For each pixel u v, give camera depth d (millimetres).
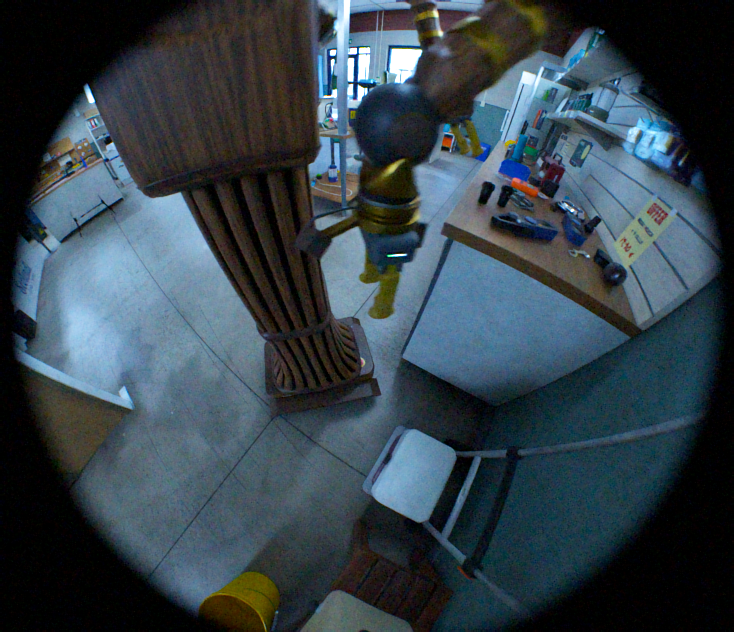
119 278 1466
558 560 214
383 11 2723
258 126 166
